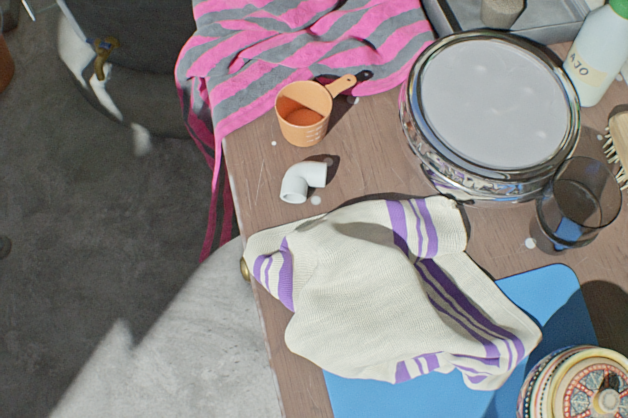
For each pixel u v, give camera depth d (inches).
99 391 54.12
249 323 56.67
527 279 25.28
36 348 55.71
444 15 28.96
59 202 61.88
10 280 58.50
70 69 60.35
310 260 25.13
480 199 25.18
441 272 25.34
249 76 29.30
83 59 59.59
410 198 27.02
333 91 26.90
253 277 25.74
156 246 59.80
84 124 65.60
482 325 24.06
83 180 62.84
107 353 55.59
